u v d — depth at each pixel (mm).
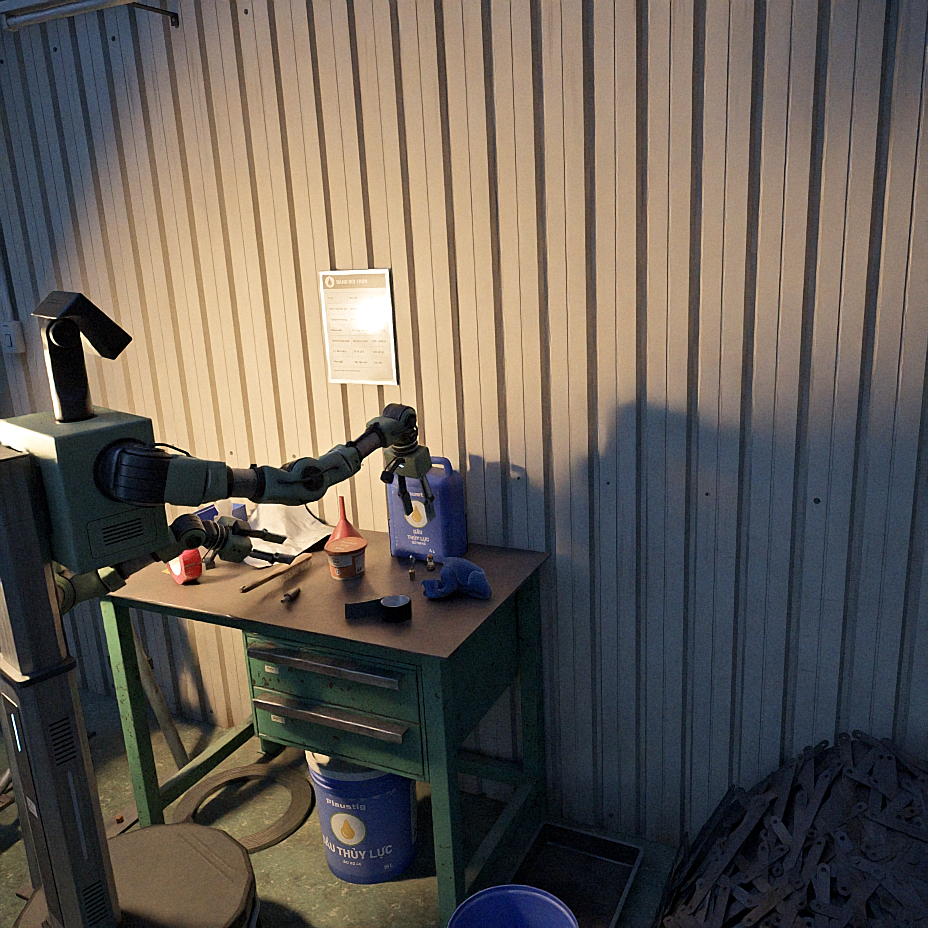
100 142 2658
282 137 2373
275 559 2088
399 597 1997
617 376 2124
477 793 2666
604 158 2001
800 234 1860
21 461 1585
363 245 2343
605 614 2306
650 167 1961
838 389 1907
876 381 1869
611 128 1976
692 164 1924
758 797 2007
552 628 2410
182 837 2160
